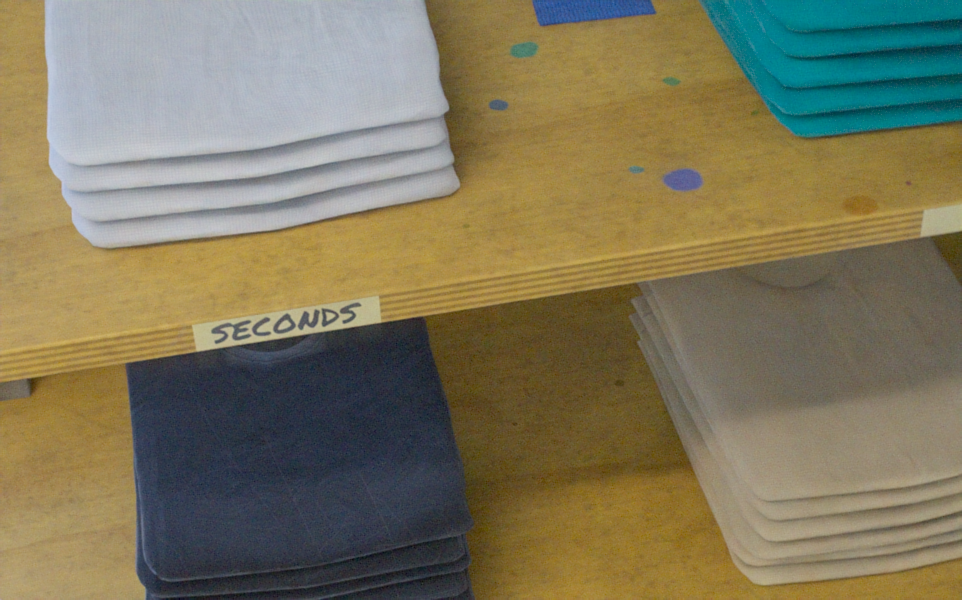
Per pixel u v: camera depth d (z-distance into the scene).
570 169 1.073
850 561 1.323
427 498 1.246
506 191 1.062
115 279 1.028
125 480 1.459
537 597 1.336
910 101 1.054
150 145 1.005
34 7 1.260
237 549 1.228
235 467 1.294
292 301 1.002
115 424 1.509
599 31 1.183
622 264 1.015
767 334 1.384
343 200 1.046
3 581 1.388
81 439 1.499
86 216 1.028
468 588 1.281
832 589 1.321
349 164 1.038
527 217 1.042
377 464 1.284
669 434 1.452
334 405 1.336
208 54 1.079
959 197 1.026
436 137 1.029
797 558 1.306
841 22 1.020
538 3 1.210
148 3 1.126
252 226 1.041
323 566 1.239
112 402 1.530
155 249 1.046
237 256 1.035
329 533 1.239
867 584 1.322
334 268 1.021
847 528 1.276
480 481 1.429
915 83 1.060
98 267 1.038
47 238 1.062
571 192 1.056
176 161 1.023
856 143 1.071
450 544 1.238
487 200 1.057
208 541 1.233
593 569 1.352
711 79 1.132
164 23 1.107
